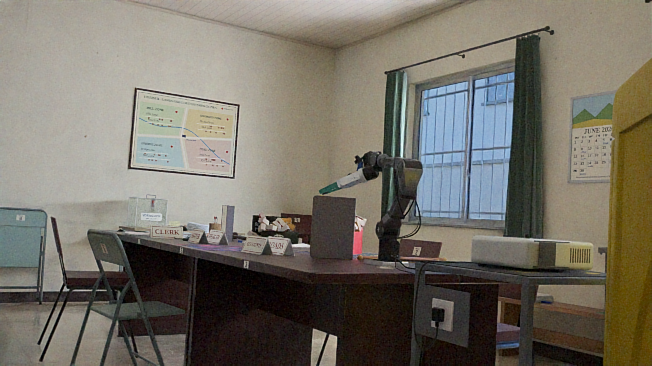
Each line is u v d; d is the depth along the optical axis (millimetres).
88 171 5995
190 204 6531
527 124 4773
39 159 5767
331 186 2680
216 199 6686
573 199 4545
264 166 7000
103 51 6092
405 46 6385
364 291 2102
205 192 6622
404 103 6199
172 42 6463
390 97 6282
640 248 1359
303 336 3555
